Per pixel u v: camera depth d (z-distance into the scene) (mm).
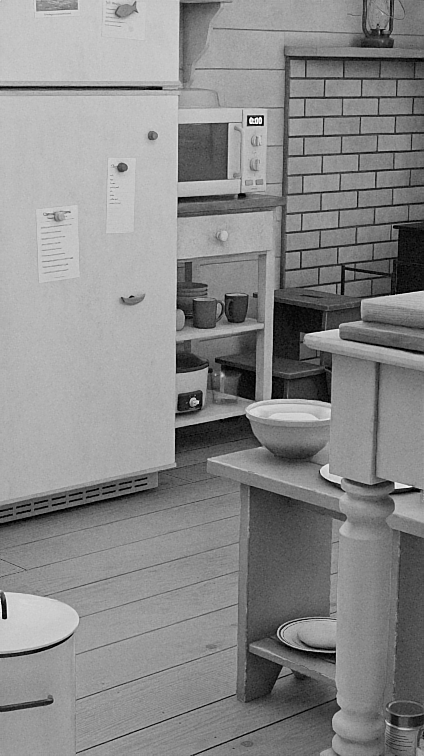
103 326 4293
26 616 2414
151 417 4472
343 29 5833
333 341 2191
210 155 4867
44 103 4032
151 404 4464
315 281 5914
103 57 4140
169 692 3169
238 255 4997
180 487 4686
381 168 6071
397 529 2725
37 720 2372
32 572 3893
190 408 5008
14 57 3945
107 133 4192
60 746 2419
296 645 3053
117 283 4302
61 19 4026
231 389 5521
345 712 2335
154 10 4235
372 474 2214
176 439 5279
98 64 4133
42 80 4016
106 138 4192
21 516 4300
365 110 5953
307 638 3064
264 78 5591
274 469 3008
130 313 4353
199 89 5384
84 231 4192
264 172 5030
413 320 2157
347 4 5825
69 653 2416
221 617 3600
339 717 2344
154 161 4323
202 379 5048
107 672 3268
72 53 4068
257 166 4976
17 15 3930
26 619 2403
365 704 2312
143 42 4226
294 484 2907
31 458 4194
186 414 5049
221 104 5467
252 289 5725
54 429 4232
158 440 4506
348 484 2253
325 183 5864
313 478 2947
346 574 2278
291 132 5693
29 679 2350
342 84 5839
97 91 4145
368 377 2191
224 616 3606
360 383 2204
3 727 2350
